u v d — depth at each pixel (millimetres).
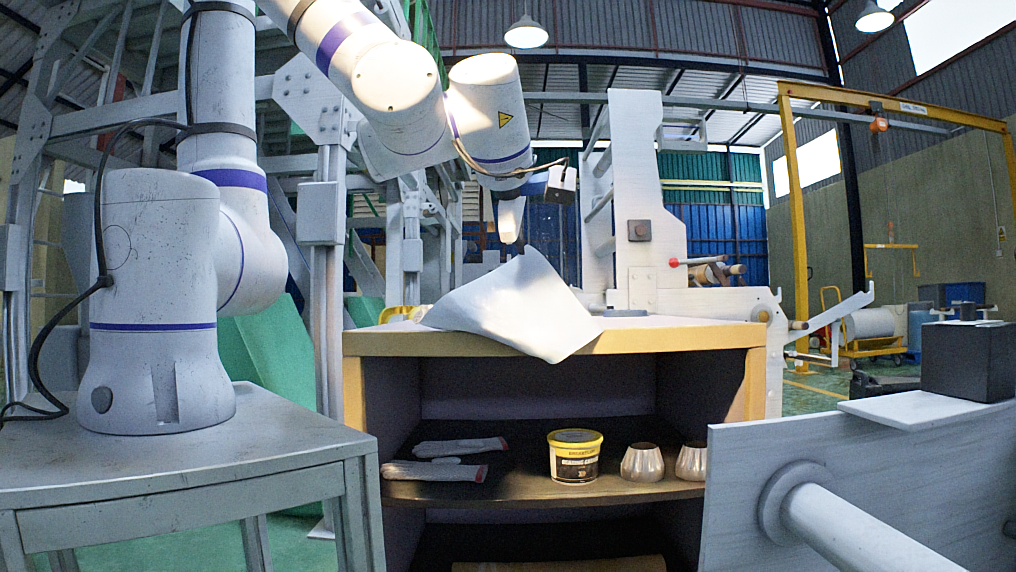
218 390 481
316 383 1507
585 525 1428
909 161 6950
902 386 1613
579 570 1015
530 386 1488
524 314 821
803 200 10671
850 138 8590
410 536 1220
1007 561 364
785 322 1748
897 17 6656
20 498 223
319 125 1548
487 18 8952
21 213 1573
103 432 381
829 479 361
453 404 1484
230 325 1621
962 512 369
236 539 1349
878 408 346
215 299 520
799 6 9017
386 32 521
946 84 5892
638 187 1777
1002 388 295
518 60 8701
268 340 1804
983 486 370
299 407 586
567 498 844
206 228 491
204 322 485
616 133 1789
